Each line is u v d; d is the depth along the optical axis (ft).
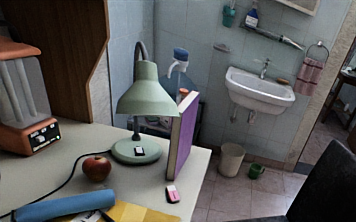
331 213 3.169
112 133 2.702
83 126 2.643
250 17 5.079
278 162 7.565
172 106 1.750
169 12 5.120
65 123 2.592
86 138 2.510
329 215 3.195
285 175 7.583
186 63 4.952
